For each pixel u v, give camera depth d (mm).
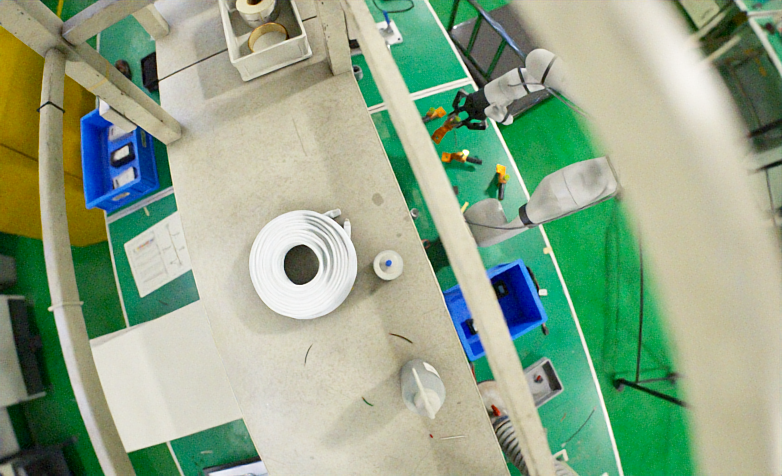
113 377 762
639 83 51
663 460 1682
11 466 1046
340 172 595
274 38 634
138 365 773
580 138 2044
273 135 604
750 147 2119
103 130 1126
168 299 1034
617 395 1766
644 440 1711
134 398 755
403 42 1221
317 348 543
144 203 1087
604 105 63
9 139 776
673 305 60
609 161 68
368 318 554
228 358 534
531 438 229
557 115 2066
